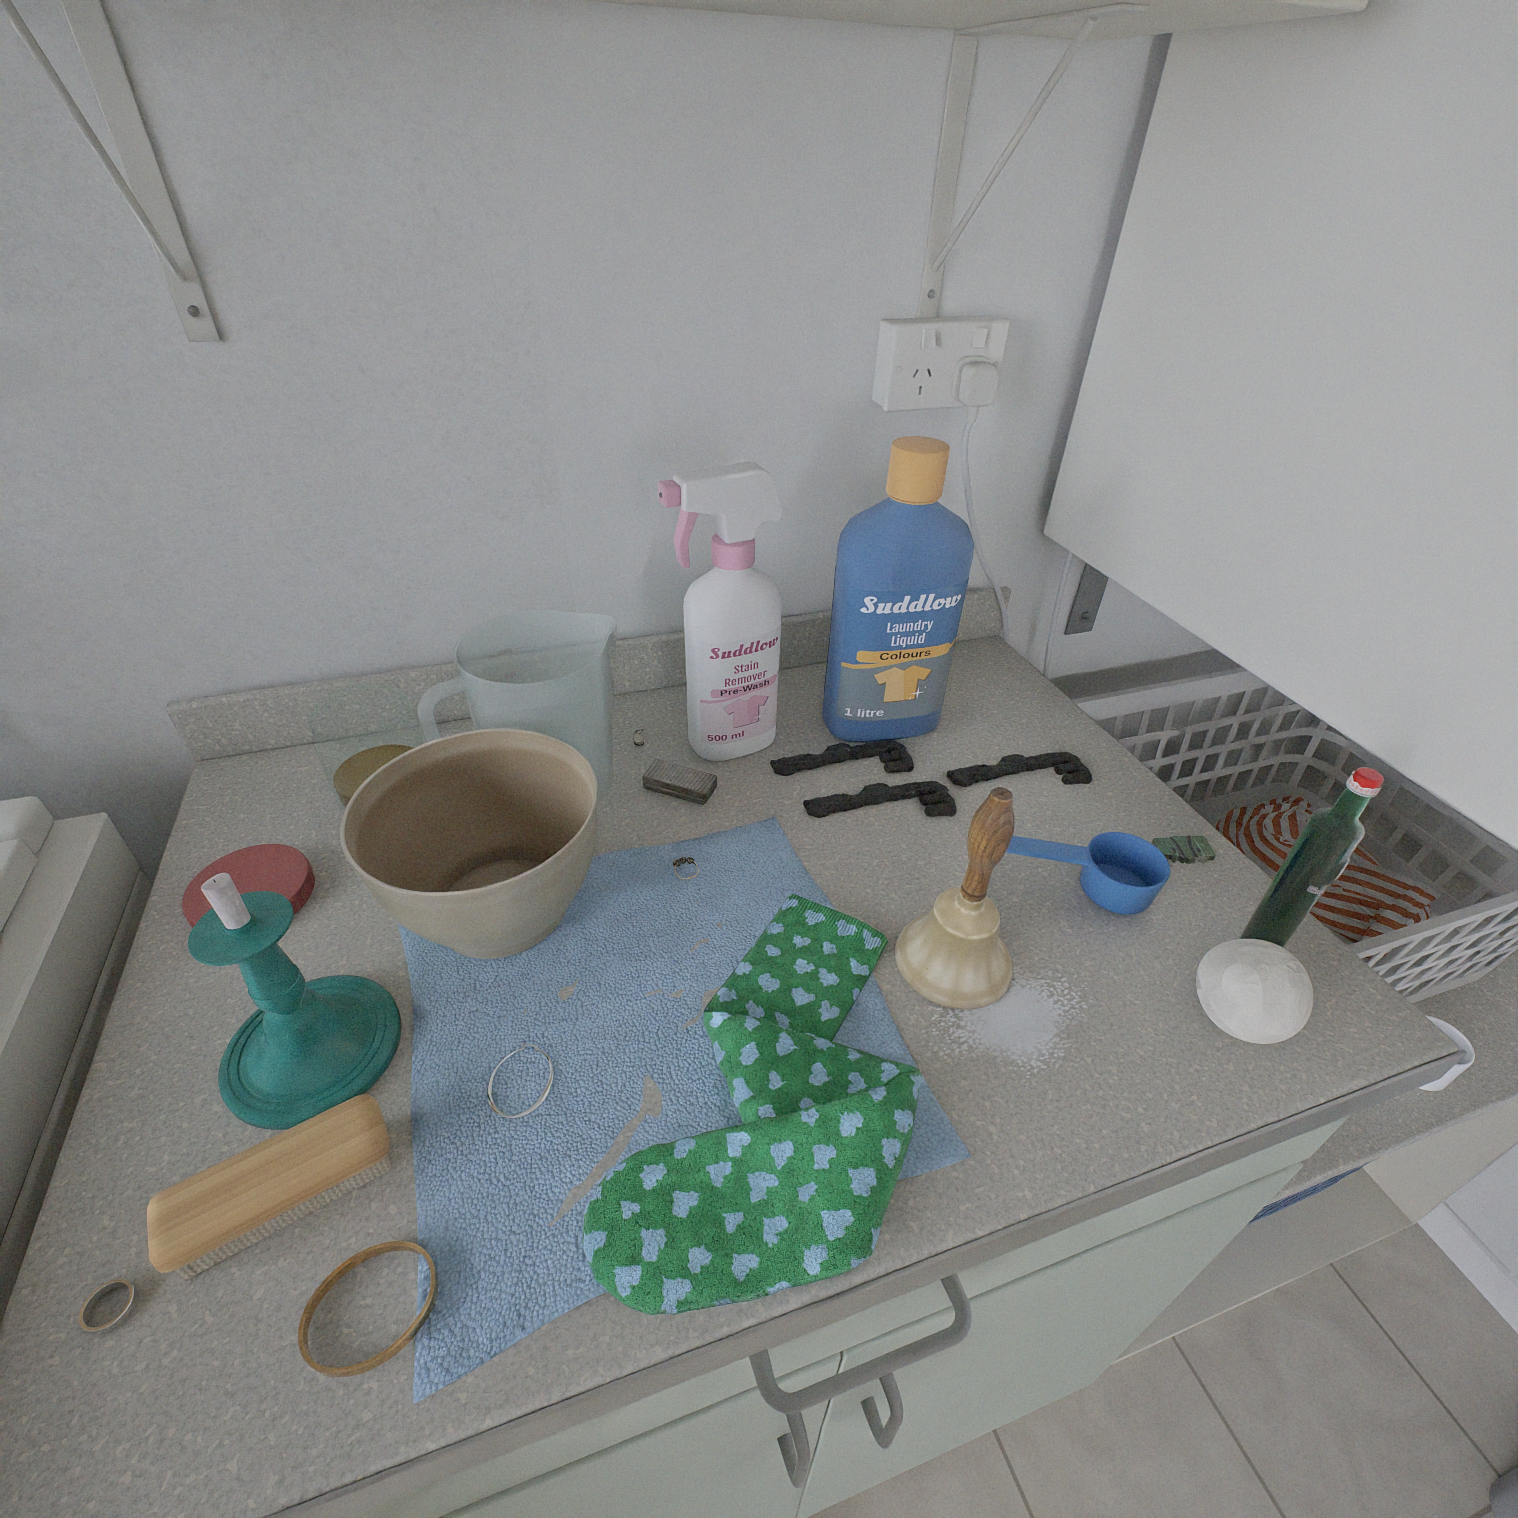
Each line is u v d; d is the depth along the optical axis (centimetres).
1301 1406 109.4
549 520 71.3
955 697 83.2
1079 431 79.3
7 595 61.3
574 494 70.6
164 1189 43.1
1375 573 54.8
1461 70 45.4
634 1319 39.1
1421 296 49.2
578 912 59.0
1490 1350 115.2
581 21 52.4
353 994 51.9
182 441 59.0
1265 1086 49.7
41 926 53.6
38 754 69.1
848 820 67.9
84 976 55.9
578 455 68.8
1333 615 58.1
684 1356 38.0
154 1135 45.4
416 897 46.2
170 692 69.6
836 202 63.5
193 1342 37.8
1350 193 52.0
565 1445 46.1
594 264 60.8
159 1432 35.2
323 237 54.7
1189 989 55.3
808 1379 54.6
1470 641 50.0
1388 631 54.6
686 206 60.4
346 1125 42.7
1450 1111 84.7
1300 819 110.0
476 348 61.5
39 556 60.4
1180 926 59.7
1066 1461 104.1
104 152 43.8
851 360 71.5
